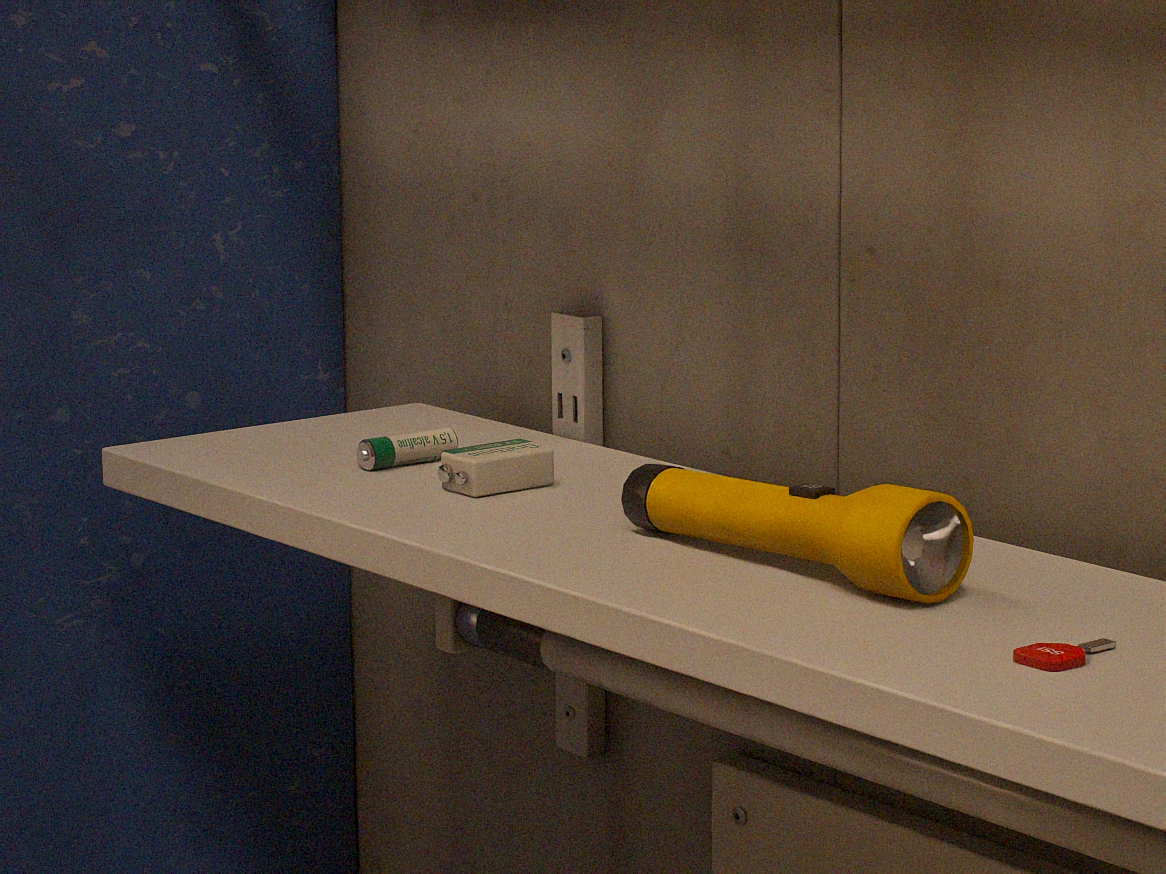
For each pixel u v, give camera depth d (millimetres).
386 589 1599
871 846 1278
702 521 1176
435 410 1500
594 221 1412
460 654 1550
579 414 1417
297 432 1445
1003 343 1205
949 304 1227
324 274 1584
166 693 1561
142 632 1546
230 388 1558
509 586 1154
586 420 1416
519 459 1300
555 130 1427
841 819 1292
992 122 1194
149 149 1507
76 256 1490
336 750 1635
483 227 1485
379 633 1610
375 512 1263
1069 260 1170
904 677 999
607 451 1390
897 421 1261
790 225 1300
